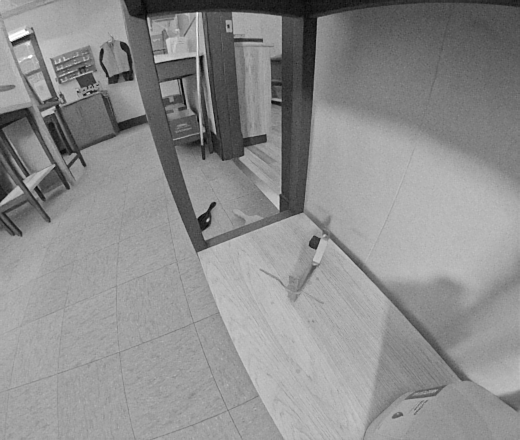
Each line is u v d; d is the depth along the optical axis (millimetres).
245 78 1308
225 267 483
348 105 375
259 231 573
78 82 1948
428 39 178
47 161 1182
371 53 267
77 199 1241
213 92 1139
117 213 1066
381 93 296
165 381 471
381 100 304
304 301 419
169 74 1067
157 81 238
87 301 633
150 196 1183
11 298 571
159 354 529
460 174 236
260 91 1438
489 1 71
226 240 548
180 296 688
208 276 464
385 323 372
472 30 125
